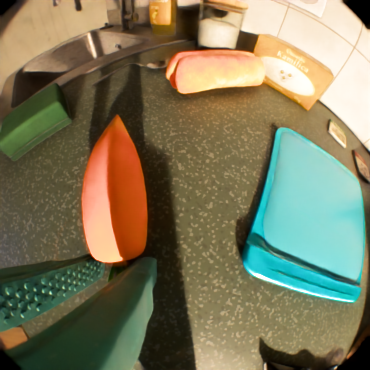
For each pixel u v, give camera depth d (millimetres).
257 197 118
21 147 118
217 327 76
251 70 147
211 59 131
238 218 110
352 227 100
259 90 193
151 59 221
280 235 99
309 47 156
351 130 192
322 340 55
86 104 161
